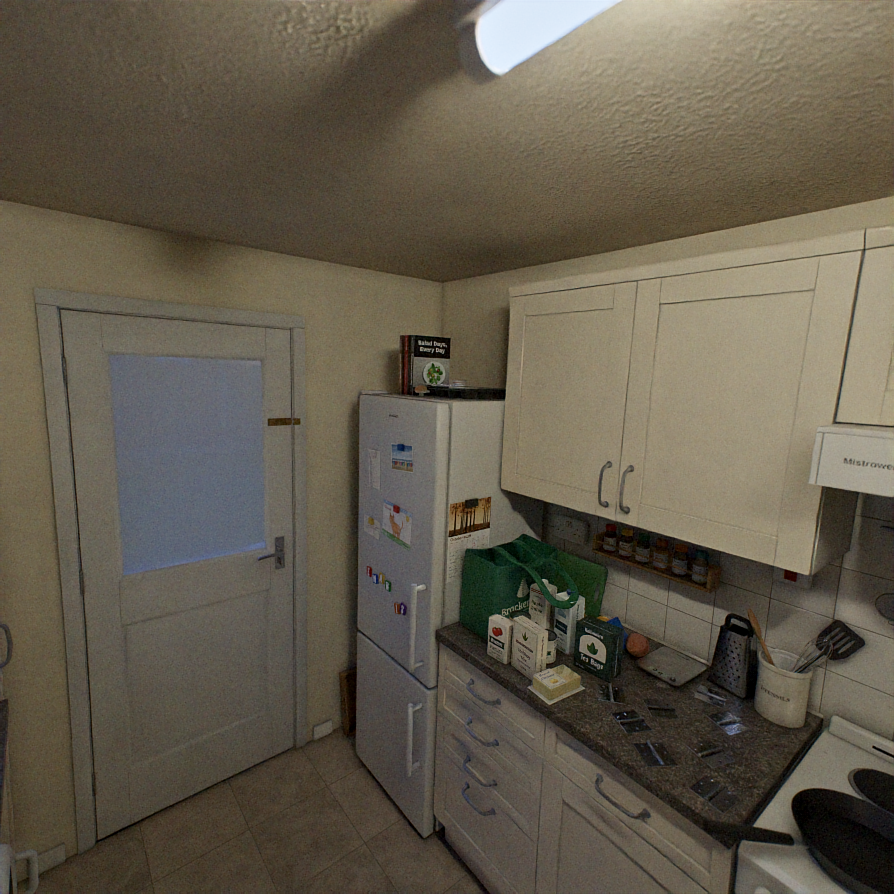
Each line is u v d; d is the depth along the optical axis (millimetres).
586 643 1595
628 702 1464
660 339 1413
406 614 1956
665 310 1397
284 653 2356
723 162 1083
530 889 1568
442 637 1796
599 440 1588
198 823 2062
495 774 1668
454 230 1646
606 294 1525
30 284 1617
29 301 1621
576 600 1676
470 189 1276
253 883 1836
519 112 899
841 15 656
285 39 728
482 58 625
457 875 1883
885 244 1037
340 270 2257
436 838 2022
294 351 2165
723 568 1620
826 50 723
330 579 2451
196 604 2074
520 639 1579
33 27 738
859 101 849
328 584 2448
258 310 2058
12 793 1786
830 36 694
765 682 1419
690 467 1373
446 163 1124
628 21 669
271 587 2267
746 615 1579
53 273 1647
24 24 733
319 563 2400
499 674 1577
